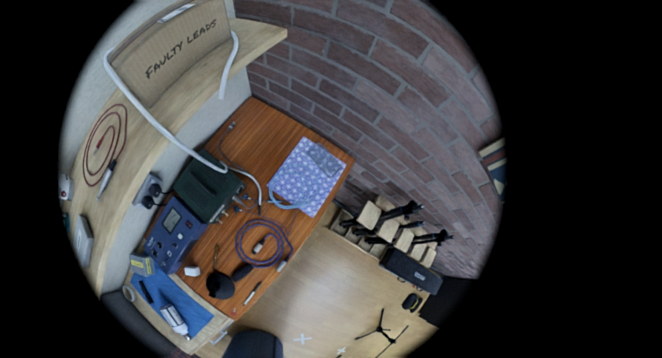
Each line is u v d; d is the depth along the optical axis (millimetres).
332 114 642
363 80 419
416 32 193
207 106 651
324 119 696
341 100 546
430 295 1162
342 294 1322
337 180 719
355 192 1109
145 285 555
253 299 578
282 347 1068
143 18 186
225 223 669
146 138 203
